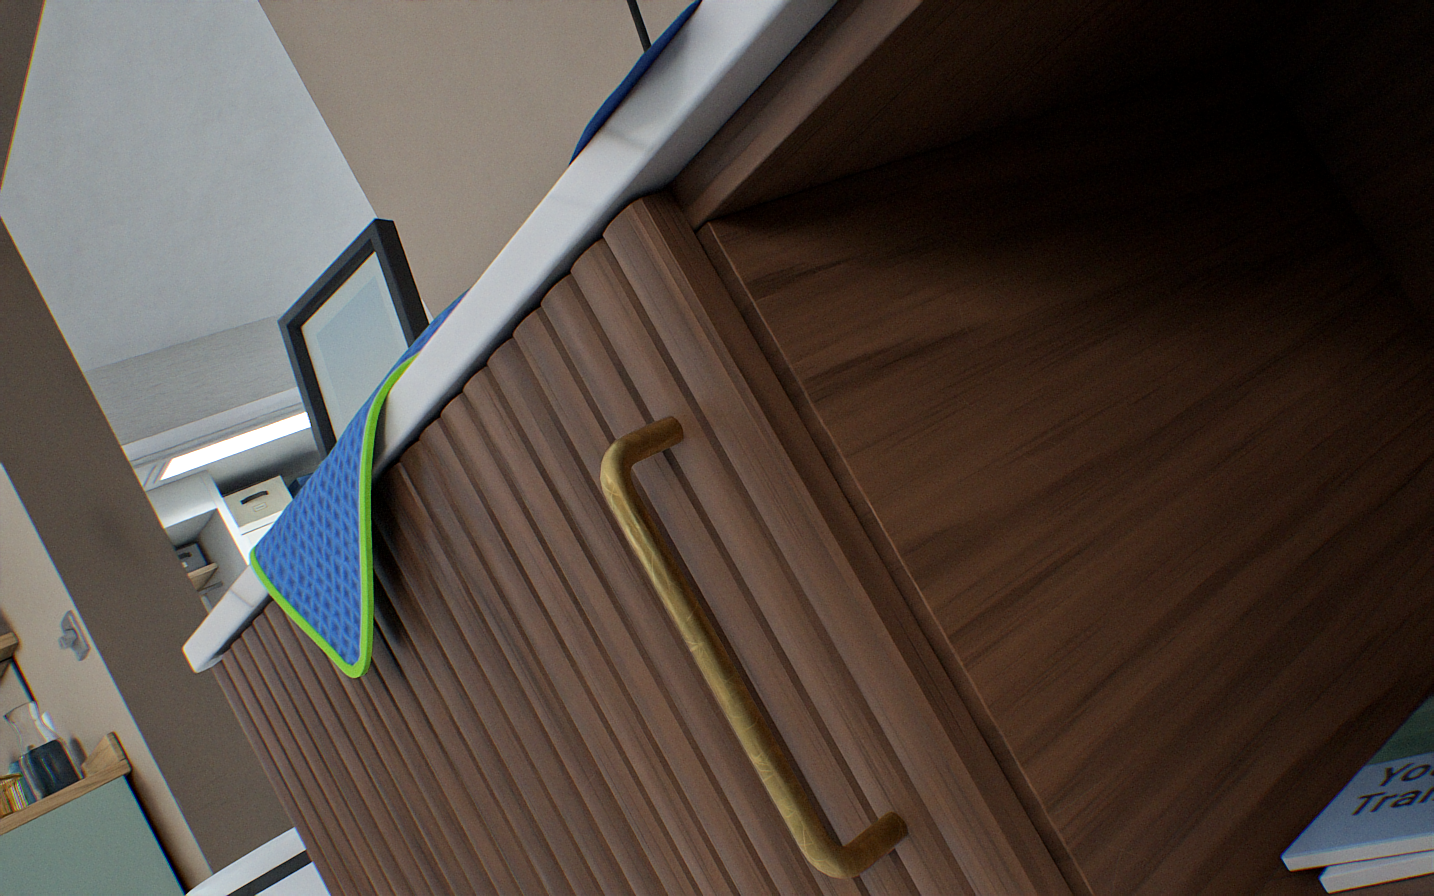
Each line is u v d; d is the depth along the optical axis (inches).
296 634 29.98
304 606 27.01
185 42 132.98
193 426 197.13
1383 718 21.80
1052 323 21.09
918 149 20.67
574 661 22.46
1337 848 17.42
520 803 25.29
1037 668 18.12
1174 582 20.30
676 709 20.86
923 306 19.63
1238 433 22.64
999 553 18.56
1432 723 19.66
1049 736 17.77
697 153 17.60
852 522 17.51
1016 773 17.39
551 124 46.45
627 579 20.41
